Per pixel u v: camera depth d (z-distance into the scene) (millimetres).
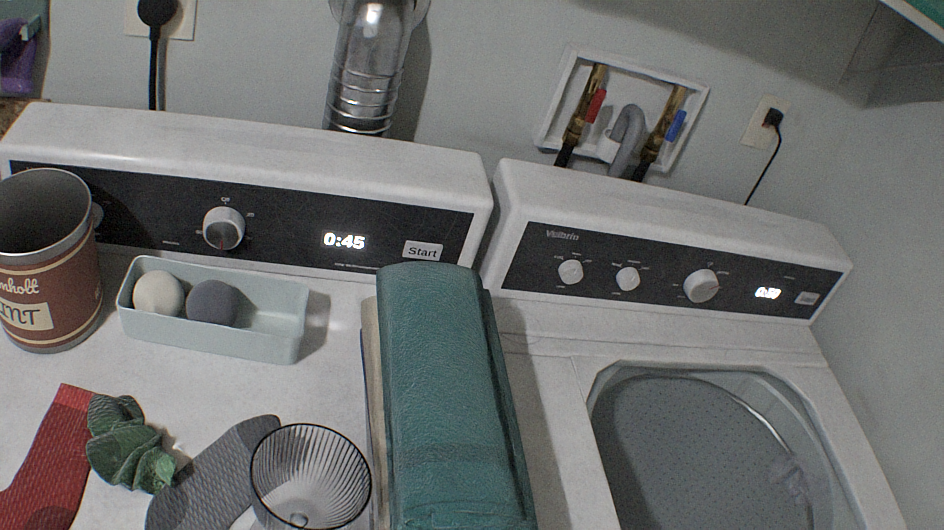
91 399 615
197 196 750
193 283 767
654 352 950
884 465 953
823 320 1177
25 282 564
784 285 1030
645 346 955
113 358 678
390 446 551
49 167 676
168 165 715
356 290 886
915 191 961
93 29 797
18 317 593
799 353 1057
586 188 925
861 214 1098
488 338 669
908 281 966
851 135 1131
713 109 1067
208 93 916
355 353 804
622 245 909
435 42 924
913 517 855
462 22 908
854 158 1122
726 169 1164
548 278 933
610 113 1043
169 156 718
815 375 1022
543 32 935
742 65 1010
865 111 1091
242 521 591
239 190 755
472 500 511
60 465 549
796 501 792
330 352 793
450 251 872
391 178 807
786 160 1167
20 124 679
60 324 628
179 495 579
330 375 766
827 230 1097
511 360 859
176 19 817
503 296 948
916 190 959
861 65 1027
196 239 794
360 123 879
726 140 1117
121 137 719
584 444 784
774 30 966
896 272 997
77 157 679
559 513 698
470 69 963
